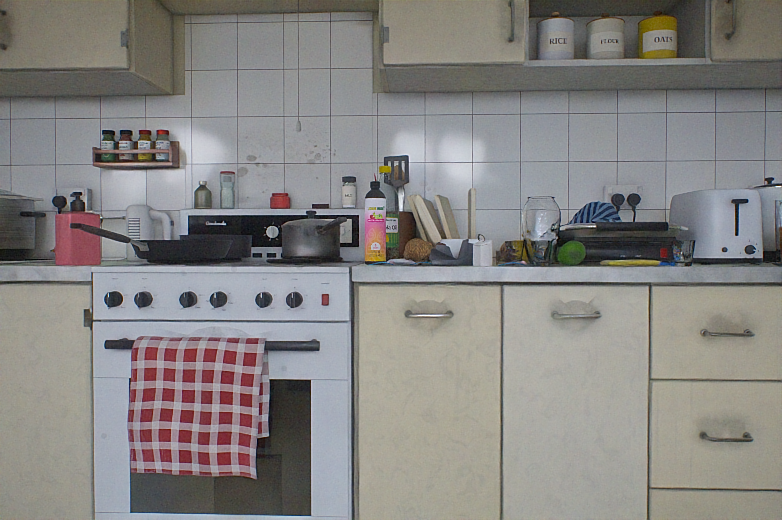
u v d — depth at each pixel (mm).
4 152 2144
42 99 2135
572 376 1485
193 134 2114
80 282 1554
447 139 2077
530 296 1486
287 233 1835
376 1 1994
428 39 1772
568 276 1461
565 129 2059
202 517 1499
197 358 1417
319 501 1486
